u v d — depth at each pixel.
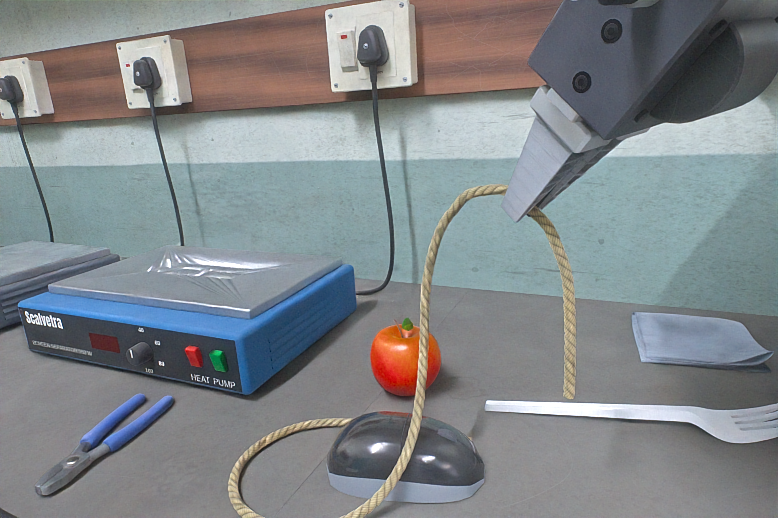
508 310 0.617
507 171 0.638
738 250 0.557
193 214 0.882
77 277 0.594
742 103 0.207
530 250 0.653
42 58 0.913
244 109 0.779
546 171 0.254
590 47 0.201
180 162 0.862
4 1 0.934
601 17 0.195
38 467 0.386
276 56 0.715
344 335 0.578
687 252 0.579
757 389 0.426
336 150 0.731
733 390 0.427
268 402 0.453
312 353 0.539
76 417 0.449
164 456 0.389
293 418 0.426
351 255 0.769
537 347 0.521
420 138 0.674
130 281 0.566
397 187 0.707
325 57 0.684
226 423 0.426
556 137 0.239
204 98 0.787
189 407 0.453
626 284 0.615
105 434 0.419
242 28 0.726
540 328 0.564
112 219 0.974
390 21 0.603
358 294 0.700
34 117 0.966
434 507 0.323
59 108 0.931
